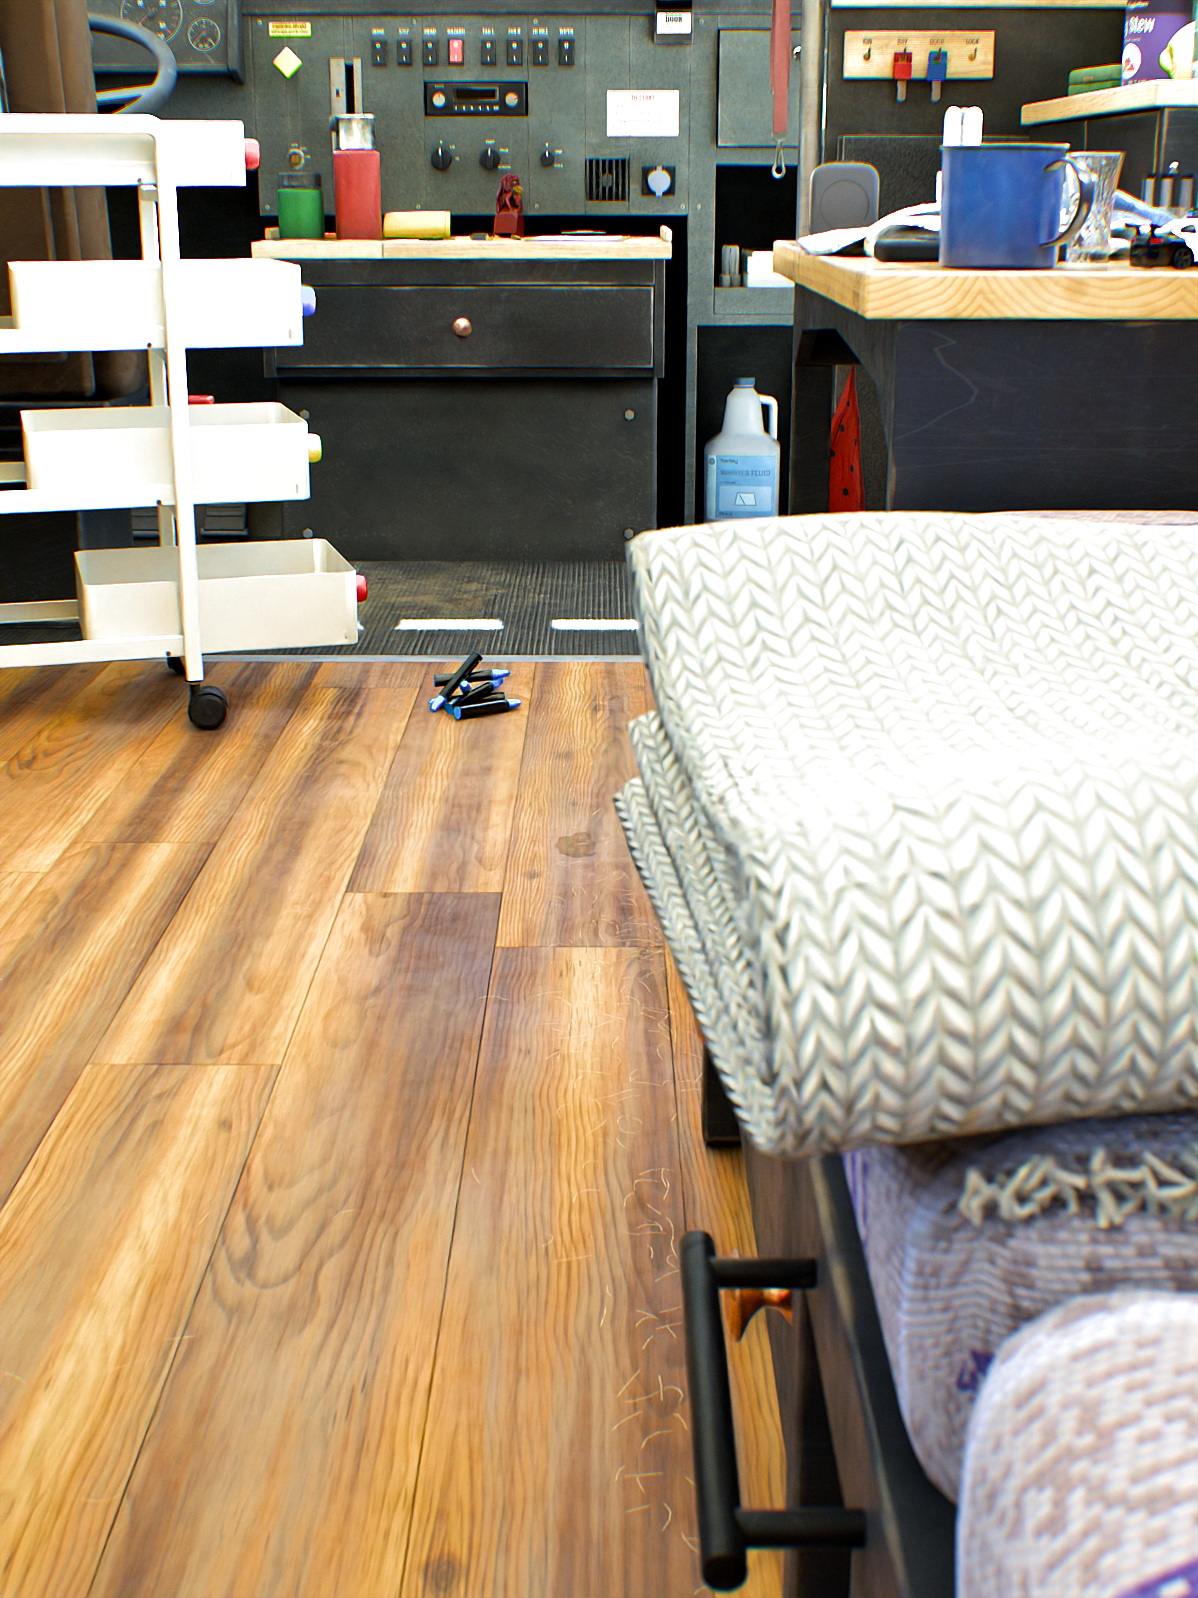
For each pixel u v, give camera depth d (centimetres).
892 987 41.1
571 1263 127.3
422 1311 121.8
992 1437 37.5
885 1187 50.3
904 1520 47.8
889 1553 47.1
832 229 181.3
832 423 211.5
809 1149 43.1
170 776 232.0
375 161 346.4
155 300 239.1
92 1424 110.6
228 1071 154.8
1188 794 42.8
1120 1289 43.0
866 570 64.7
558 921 186.4
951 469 133.0
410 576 350.2
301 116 367.5
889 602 63.8
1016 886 41.6
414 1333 119.5
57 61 267.9
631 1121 146.6
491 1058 157.2
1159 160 202.2
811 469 205.1
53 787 227.8
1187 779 43.2
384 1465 107.1
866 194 180.1
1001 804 43.1
